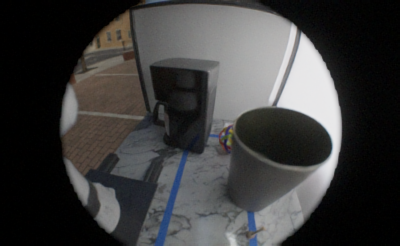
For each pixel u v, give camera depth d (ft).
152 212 1.208
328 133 0.834
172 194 1.378
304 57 1.450
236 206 1.299
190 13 1.556
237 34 1.663
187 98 1.309
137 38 1.829
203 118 1.421
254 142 1.358
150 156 1.788
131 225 0.971
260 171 0.697
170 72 1.185
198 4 1.468
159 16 1.606
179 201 1.321
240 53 1.823
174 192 1.398
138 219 1.020
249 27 1.579
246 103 2.340
